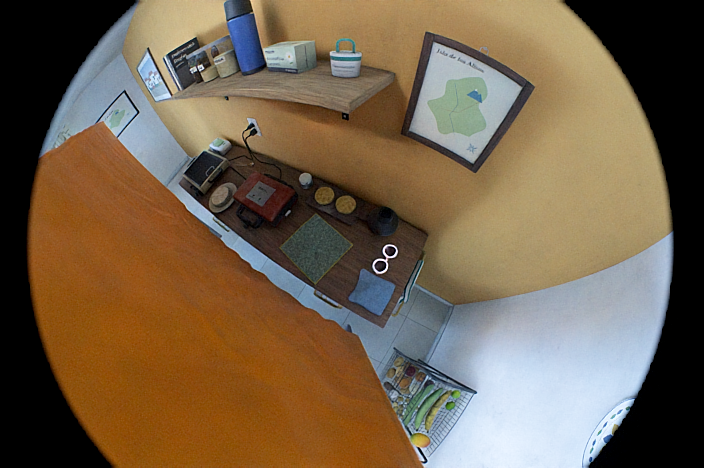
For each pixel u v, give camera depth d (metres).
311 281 0.737
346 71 0.272
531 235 0.445
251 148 0.996
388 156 0.579
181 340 0.073
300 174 0.919
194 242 0.351
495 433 0.333
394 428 0.103
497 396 0.486
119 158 0.209
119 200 0.121
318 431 0.077
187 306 0.107
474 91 0.246
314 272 0.745
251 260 1.661
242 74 0.331
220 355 0.095
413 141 0.473
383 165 0.629
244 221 0.750
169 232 0.251
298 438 0.061
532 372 0.393
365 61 0.313
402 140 0.492
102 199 0.070
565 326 0.346
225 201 0.836
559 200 0.283
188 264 0.192
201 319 0.109
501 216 0.487
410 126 0.425
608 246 0.180
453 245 0.791
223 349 0.104
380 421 0.112
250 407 0.064
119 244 0.075
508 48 0.116
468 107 0.288
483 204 0.504
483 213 0.533
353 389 0.176
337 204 0.814
